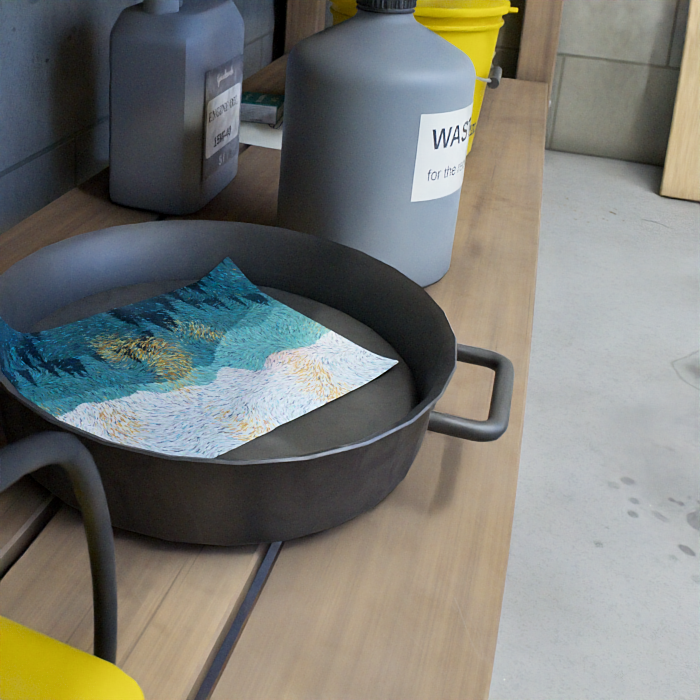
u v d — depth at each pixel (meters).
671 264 1.367
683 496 0.832
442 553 0.543
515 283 0.914
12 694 0.231
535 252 0.990
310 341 0.734
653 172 1.810
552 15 1.776
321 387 0.667
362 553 0.546
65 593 0.517
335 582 0.523
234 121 1.176
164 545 0.557
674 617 0.684
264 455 0.590
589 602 0.709
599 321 1.192
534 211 1.112
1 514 0.585
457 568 0.530
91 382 0.676
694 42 1.597
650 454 0.902
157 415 0.635
